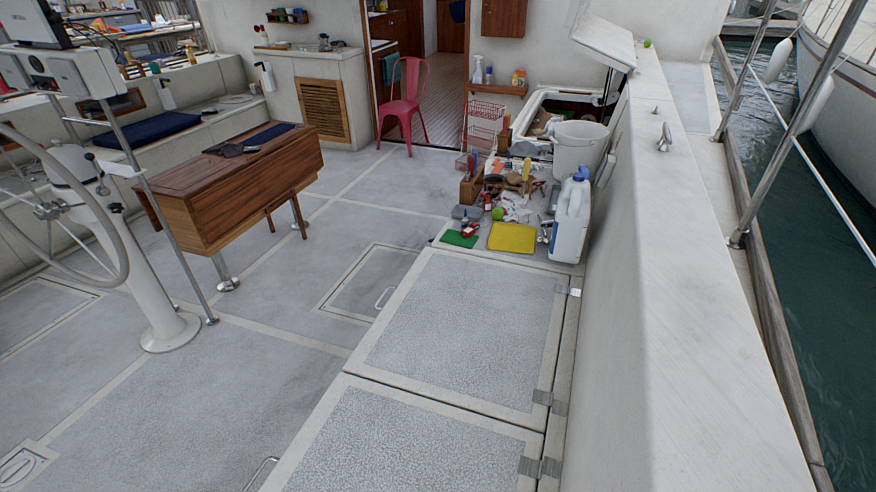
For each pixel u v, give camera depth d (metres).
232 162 2.247
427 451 0.917
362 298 2.427
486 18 3.365
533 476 0.872
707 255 0.872
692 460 0.516
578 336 1.183
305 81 3.973
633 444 0.578
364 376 1.089
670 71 2.909
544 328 1.222
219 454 1.663
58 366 2.022
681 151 1.343
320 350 2.107
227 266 2.680
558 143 1.901
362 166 3.971
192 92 4.056
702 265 0.844
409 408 1.004
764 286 0.933
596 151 1.886
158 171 3.340
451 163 4.029
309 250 2.827
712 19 2.997
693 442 0.535
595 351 0.945
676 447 0.529
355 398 1.027
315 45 4.038
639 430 0.574
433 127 4.890
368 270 2.645
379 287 2.509
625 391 0.677
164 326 2.102
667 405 0.579
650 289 0.783
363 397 1.030
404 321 1.245
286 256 2.770
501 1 3.260
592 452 0.733
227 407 1.837
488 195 1.748
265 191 2.400
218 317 2.281
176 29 6.207
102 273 2.621
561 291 1.357
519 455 0.909
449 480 0.866
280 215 3.213
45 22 1.374
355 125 4.130
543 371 1.096
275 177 2.457
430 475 0.874
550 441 0.937
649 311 0.734
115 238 1.482
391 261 2.724
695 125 1.966
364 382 1.068
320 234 2.991
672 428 0.551
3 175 2.776
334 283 2.543
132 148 3.148
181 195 1.933
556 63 3.507
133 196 3.189
